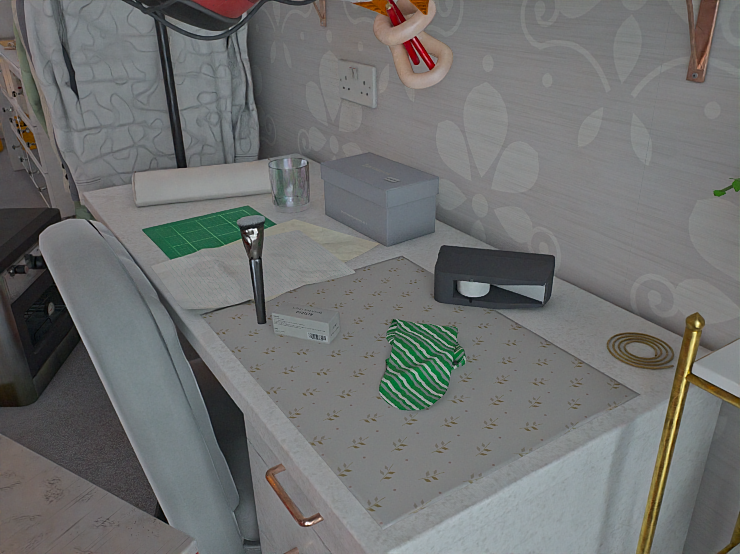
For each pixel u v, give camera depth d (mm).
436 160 1271
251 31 1834
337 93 1523
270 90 1828
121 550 605
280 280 1051
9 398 1986
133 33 1569
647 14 828
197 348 918
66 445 1843
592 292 1022
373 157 1294
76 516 643
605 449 716
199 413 971
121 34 1559
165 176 1394
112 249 1003
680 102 820
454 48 1146
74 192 1705
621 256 958
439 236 1204
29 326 2258
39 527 631
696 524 967
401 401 761
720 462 905
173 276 1073
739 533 861
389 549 576
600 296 1010
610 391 773
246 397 779
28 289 1997
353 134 1510
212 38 616
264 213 1331
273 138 1893
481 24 1077
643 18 834
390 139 1387
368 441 703
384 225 1153
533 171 1062
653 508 677
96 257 961
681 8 789
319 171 1579
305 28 1572
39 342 2069
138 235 1240
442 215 1300
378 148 1435
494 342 874
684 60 802
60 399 2037
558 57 962
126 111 1625
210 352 869
